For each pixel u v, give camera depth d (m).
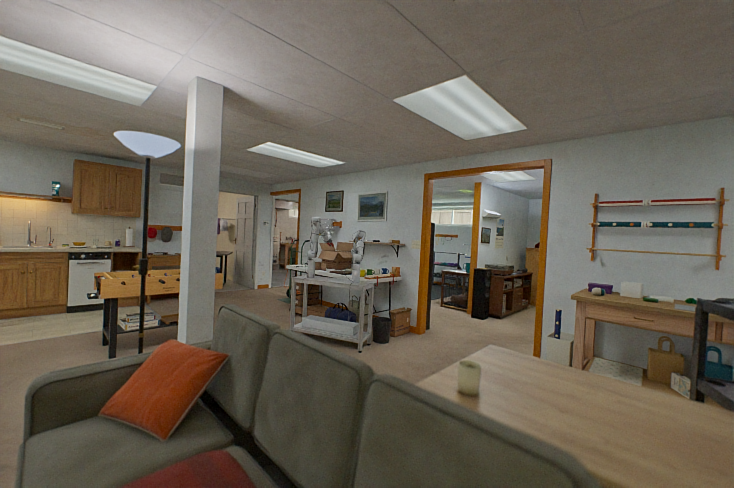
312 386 1.097
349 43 1.700
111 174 4.783
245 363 1.429
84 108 2.874
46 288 4.163
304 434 1.079
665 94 2.084
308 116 2.795
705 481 0.738
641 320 2.214
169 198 5.638
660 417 1.011
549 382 1.227
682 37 1.521
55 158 4.578
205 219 2.227
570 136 2.973
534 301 6.530
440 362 3.293
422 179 4.244
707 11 1.349
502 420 0.949
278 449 1.151
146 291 3.137
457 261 8.233
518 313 5.779
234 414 1.395
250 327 1.464
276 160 4.595
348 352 3.444
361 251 3.659
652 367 2.385
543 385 1.198
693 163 2.479
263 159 4.572
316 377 1.098
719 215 2.359
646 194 2.668
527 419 0.961
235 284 7.333
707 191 2.424
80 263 4.339
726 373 2.111
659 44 1.581
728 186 2.350
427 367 3.148
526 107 2.388
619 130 2.760
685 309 2.089
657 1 1.309
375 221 4.823
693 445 0.873
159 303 5.191
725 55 1.643
